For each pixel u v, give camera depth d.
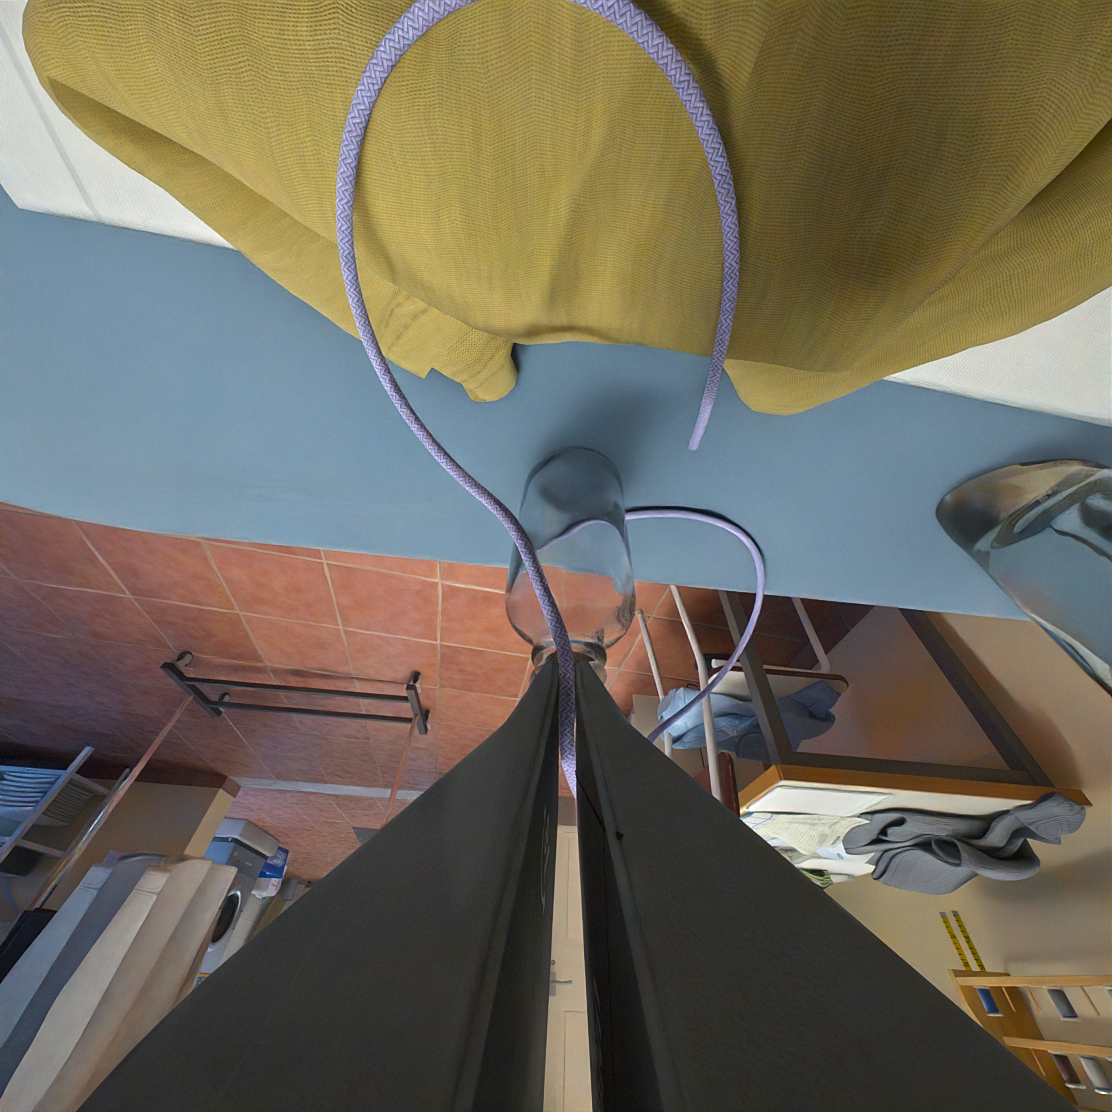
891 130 0.072
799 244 0.082
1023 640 0.986
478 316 0.105
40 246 0.122
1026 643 0.980
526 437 0.157
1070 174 0.084
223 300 0.129
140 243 0.120
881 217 0.076
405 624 1.774
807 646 1.744
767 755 1.272
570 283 0.105
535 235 0.092
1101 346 0.126
